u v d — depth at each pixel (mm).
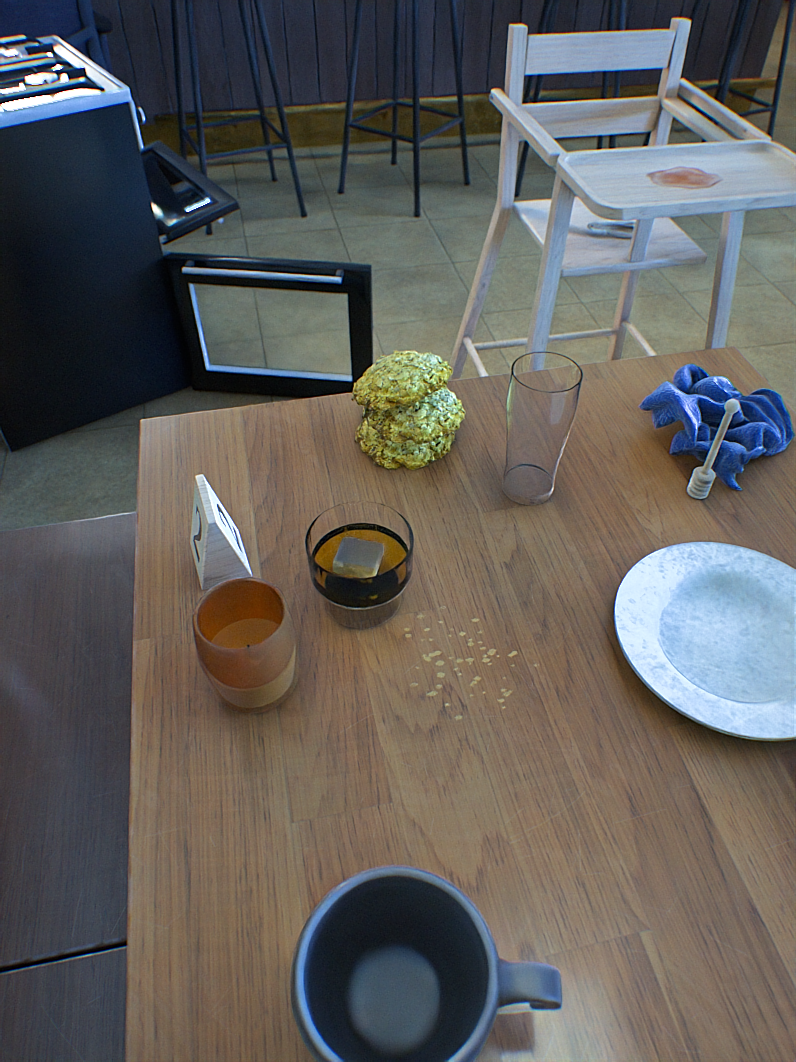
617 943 464
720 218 2849
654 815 520
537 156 3244
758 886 488
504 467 763
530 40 1404
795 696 568
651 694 586
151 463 763
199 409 2021
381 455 762
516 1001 384
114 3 2773
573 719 570
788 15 2749
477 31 3105
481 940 400
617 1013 438
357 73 3121
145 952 458
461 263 2583
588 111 1521
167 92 3020
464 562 676
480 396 844
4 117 1446
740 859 500
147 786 531
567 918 474
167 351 1963
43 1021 687
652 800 527
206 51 2948
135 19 2823
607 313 2371
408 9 2995
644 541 696
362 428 782
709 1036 430
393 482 747
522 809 522
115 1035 681
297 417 815
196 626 525
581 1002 442
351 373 1967
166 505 722
